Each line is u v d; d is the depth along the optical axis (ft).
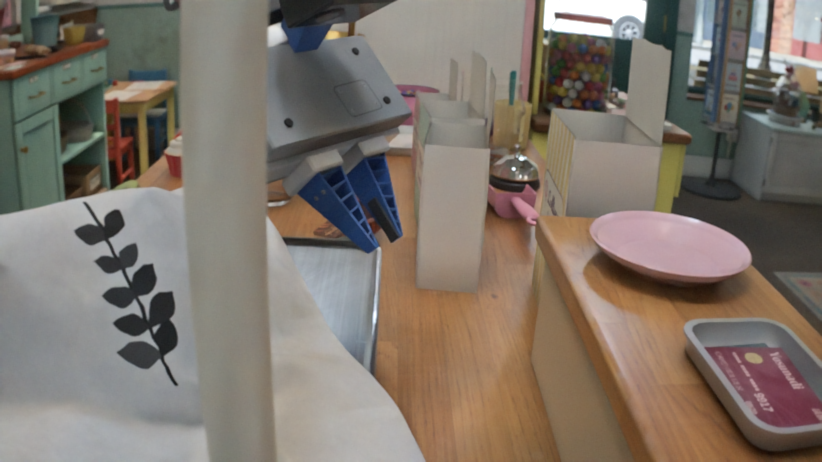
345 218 1.513
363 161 1.590
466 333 2.194
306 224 2.991
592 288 1.497
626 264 1.497
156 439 1.027
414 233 2.961
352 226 1.517
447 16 4.941
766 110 15.184
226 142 0.543
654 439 0.999
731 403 1.033
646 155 1.930
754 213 13.434
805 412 1.018
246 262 0.587
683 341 1.287
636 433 1.046
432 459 1.612
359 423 1.061
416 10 4.923
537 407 1.830
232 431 0.640
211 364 0.616
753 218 13.121
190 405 1.070
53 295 1.012
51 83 8.864
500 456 1.631
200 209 0.563
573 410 1.544
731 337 1.264
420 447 1.654
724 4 13.073
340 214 1.512
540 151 5.359
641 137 2.133
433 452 1.638
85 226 1.025
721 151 15.558
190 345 1.088
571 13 5.316
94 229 1.030
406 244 2.845
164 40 14.478
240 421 0.638
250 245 0.585
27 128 8.278
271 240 1.347
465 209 2.363
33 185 8.636
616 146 1.928
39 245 1.005
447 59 5.056
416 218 3.073
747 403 1.051
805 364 1.139
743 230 12.398
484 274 2.614
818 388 1.085
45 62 8.524
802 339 1.296
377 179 1.652
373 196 1.601
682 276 1.427
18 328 0.998
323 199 1.509
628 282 1.534
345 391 1.108
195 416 1.083
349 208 1.544
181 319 1.083
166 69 14.550
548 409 1.782
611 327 1.334
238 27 0.514
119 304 1.027
